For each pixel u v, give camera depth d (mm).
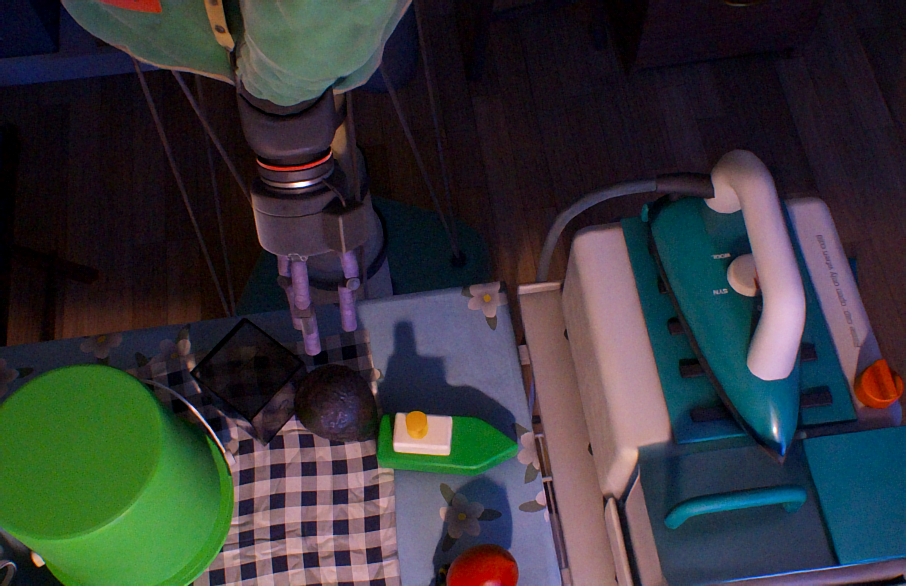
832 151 2220
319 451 1004
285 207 825
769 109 2274
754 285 833
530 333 1087
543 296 1107
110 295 2103
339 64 564
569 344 1080
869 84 2297
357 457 1000
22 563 963
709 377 867
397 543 962
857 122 2252
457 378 1036
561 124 2271
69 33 2287
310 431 946
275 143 812
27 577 957
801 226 949
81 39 2279
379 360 1047
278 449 1006
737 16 2146
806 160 2212
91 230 2174
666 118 2271
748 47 2243
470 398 1026
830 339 891
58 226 2180
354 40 543
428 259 1918
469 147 2249
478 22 2208
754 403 826
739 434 854
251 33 562
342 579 947
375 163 2236
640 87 2311
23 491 787
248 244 2151
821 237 943
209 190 2214
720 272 852
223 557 959
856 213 2149
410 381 1035
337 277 1624
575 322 998
